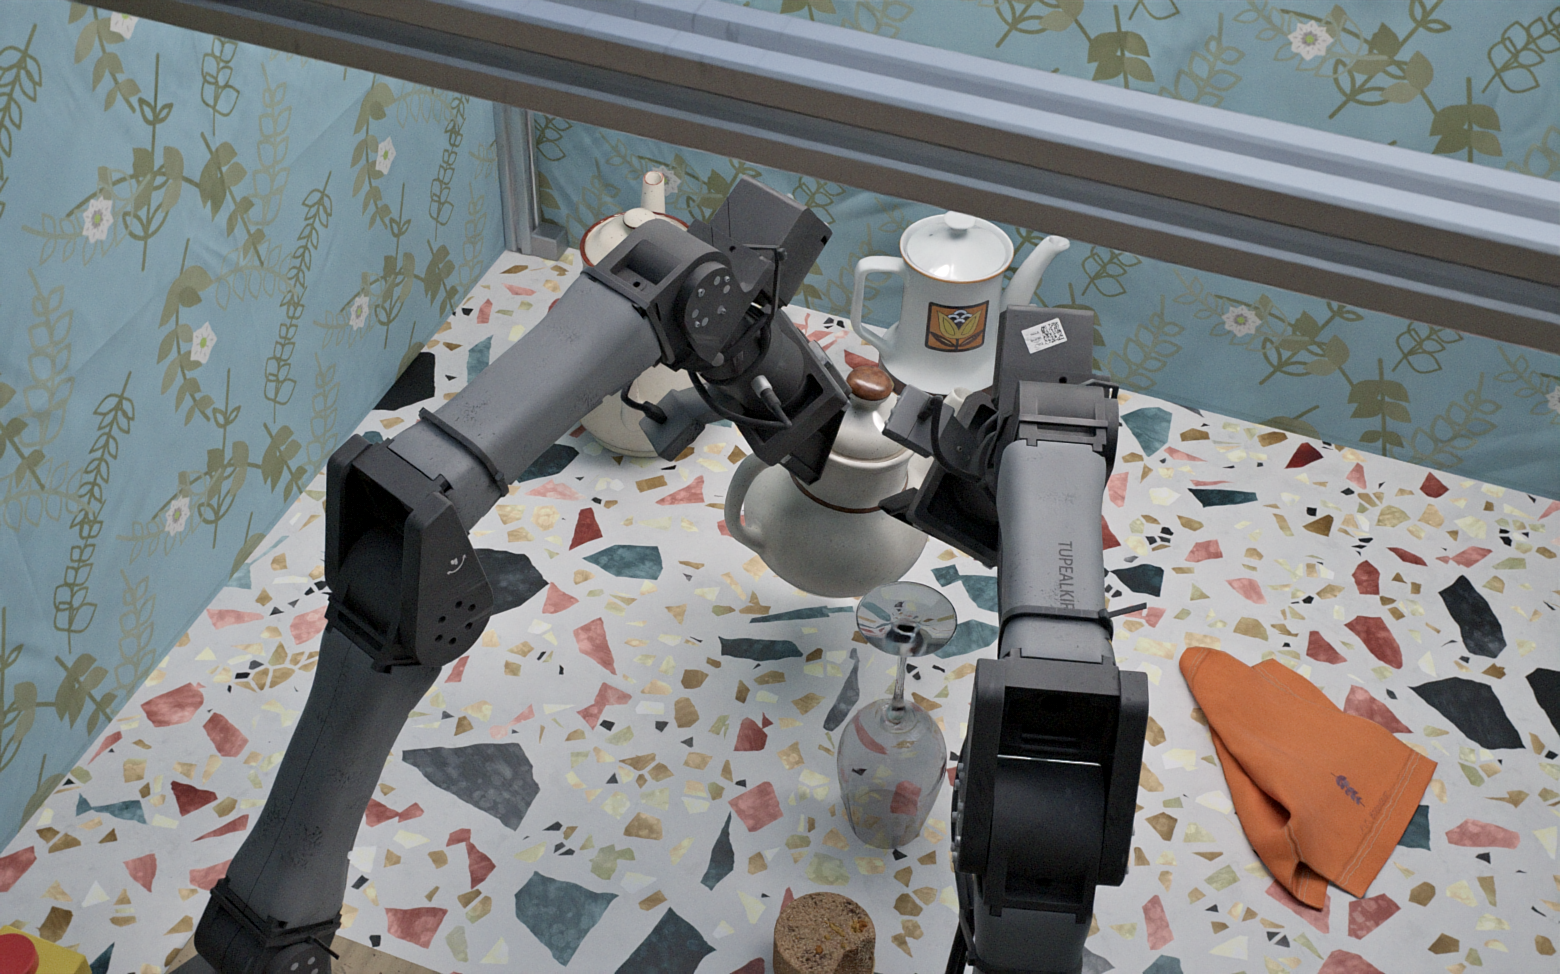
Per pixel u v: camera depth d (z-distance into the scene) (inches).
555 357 44.78
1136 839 57.30
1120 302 69.86
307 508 66.87
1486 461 68.46
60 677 56.52
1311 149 18.43
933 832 57.34
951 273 64.37
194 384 59.04
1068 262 69.56
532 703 60.66
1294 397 69.74
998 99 19.31
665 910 55.15
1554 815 58.27
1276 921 55.30
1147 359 71.08
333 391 67.56
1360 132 62.01
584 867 56.17
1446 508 68.05
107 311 53.85
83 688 57.82
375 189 66.47
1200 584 65.07
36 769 56.64
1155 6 61.80
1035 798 38.47
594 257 64.56
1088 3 62.60
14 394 50.97
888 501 53.36
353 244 66.06
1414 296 18.17
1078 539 40.93
